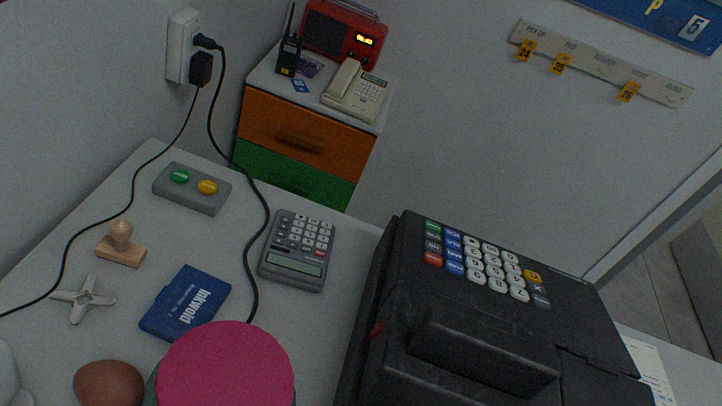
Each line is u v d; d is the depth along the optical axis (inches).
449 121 65.82
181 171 31.19
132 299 25.32
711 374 34.39
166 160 33.16
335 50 58.76
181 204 30.64
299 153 57.23
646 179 64.57
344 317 28.49
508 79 60.28
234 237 30.23
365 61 58.04
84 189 30.12
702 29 51.54
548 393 20.24
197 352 15.75
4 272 25.49
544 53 56.77
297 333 26.82
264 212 32.48
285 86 53.24
